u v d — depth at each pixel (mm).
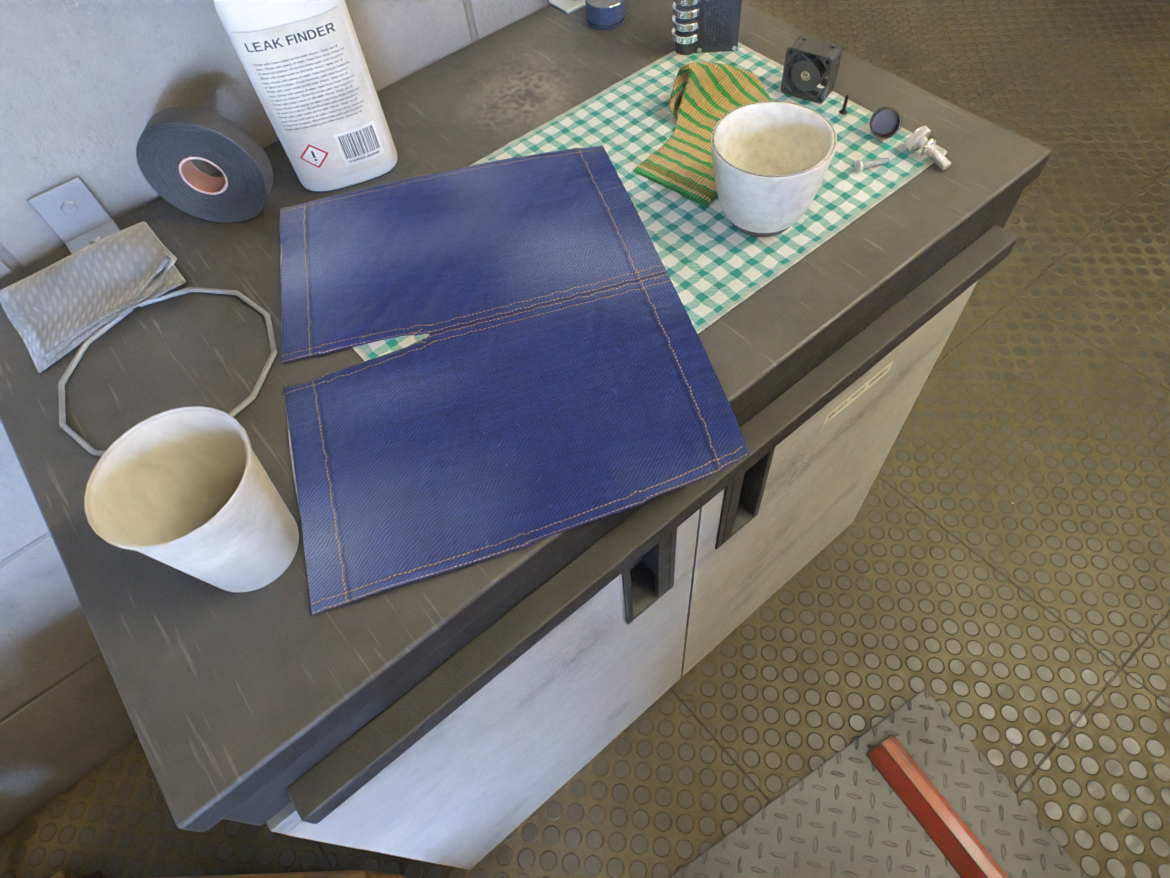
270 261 569
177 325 539
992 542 1151
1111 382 1293
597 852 964
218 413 379
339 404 484
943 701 1031
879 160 568
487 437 459
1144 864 912
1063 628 1072
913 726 1009
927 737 1001
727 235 545
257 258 572
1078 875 905
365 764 415
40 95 528
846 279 513
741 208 509
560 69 680
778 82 642
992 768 974
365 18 640
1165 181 1551
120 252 565
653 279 523
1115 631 1065
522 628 451
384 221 579
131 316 548
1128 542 1135
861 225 541
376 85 685
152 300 551
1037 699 1023
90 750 1036
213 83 595
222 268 569
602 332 500
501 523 427
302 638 402
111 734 1043
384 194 597
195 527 425
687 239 545
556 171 595
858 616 1105
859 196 556
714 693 1060
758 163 547
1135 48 1806
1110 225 1495
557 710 691
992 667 1051
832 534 1068
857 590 1126
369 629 402
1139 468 1200
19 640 830
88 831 1026
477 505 435
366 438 467
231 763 369
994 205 560
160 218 607
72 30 516
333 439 469
